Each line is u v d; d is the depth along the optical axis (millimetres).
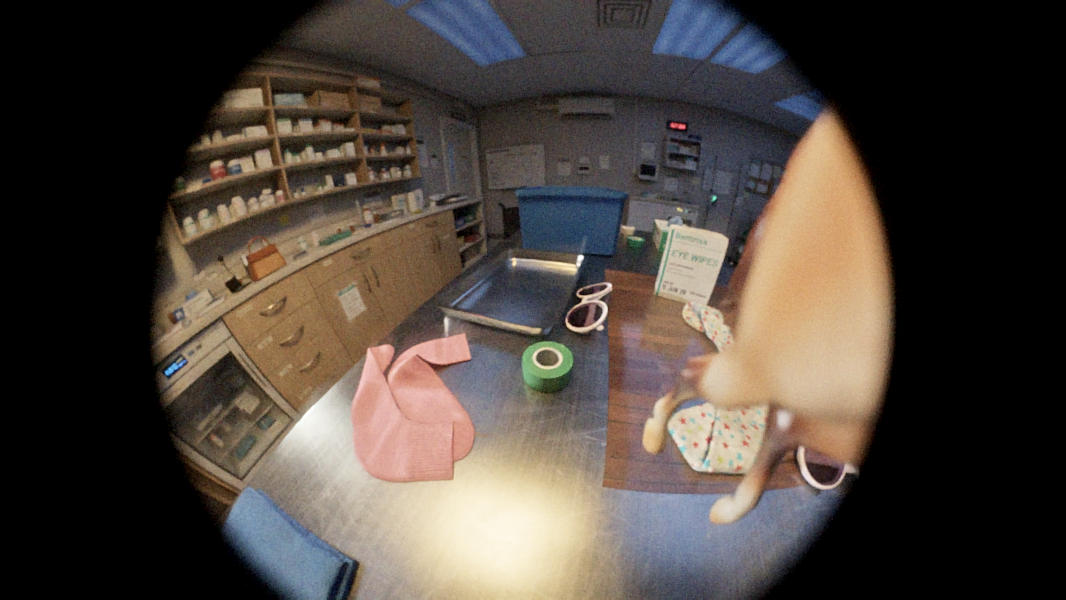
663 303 353
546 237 571
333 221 1431
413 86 1697
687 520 103
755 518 83
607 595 73
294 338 871
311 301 959
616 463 152
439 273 2131
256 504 78
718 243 271
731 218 2702
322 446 157
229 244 697
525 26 1011
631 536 104
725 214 2715
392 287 1572
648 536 101
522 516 125
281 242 1049
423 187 2385
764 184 2153
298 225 1148
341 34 632
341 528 100
